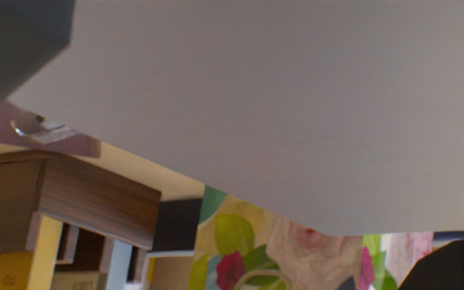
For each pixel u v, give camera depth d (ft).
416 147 0.875
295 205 1.108
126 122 0.918
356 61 0.719
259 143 0.922
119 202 3.415
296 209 1.123
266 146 0.928
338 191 1.034
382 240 2.657
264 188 1.061
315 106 0.814
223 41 0.718
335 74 0.747
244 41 0.713
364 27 0.666
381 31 0.668
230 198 2.949
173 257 9.344
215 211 2.976
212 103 0.840
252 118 0.861
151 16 0.695
